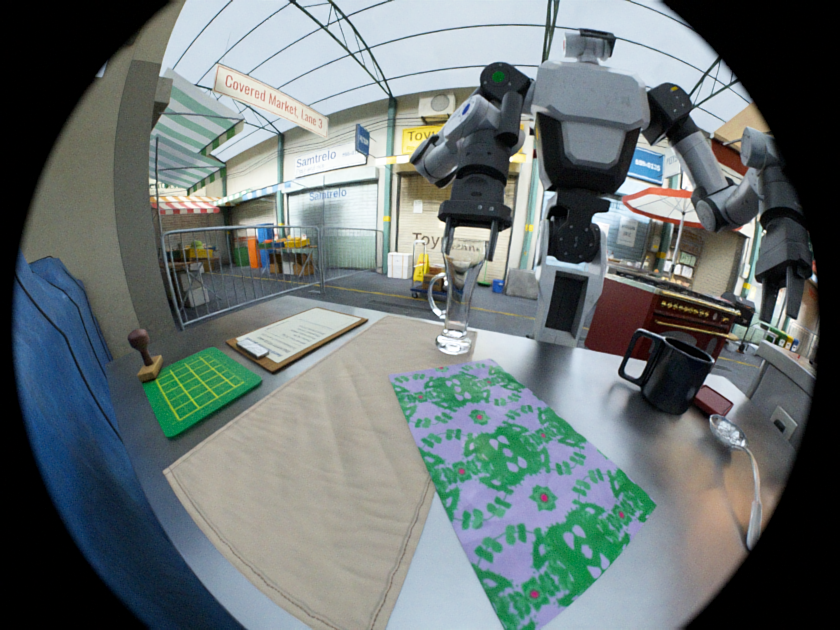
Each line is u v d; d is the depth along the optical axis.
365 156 4.289
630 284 1.273
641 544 0.081
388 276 5.063
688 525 0.075
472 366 0.317
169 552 0.166
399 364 0.315
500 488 0.146
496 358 0.345
